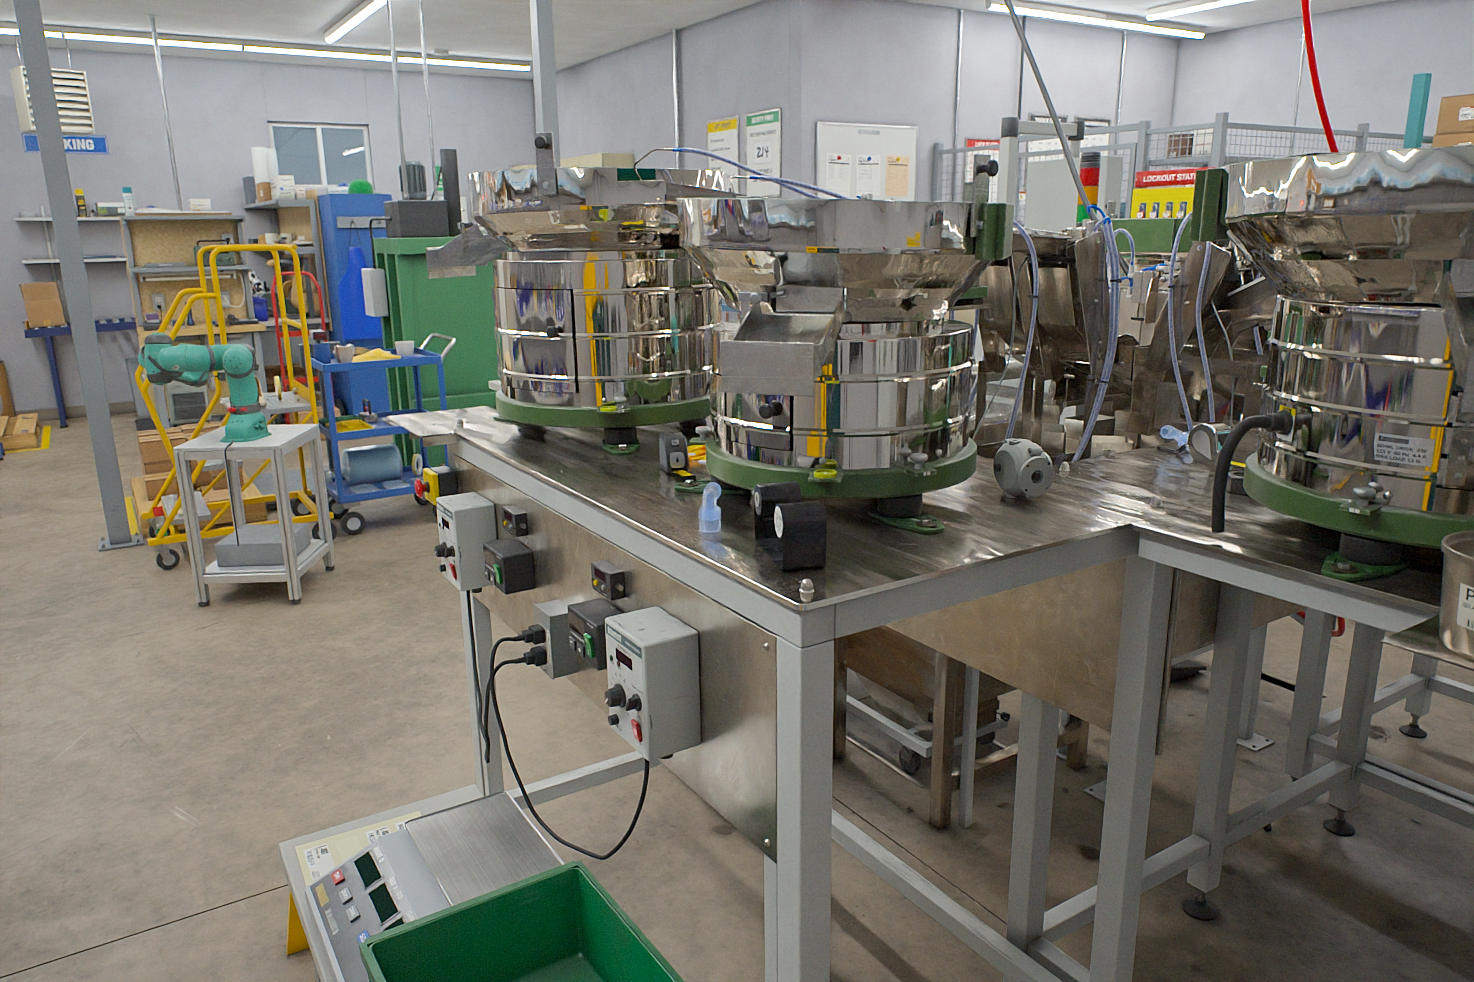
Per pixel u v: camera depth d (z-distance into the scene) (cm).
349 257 767.1
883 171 726.7
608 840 264.2
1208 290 208.0
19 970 220.5
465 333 611.4
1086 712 172.0
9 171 835.2
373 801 283.9
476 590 206.1
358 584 459.3
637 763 265.5
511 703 341.5
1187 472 171.2
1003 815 272.7
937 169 747.9
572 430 214.9
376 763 304.2
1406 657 366.8
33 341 867.7
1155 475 169.5
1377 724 318.6
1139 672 155.5
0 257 843.7
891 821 270.7
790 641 118.0
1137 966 216.7
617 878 248.6
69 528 554.4
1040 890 193.8
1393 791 249.5
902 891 215.9
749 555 131.4
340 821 274.5
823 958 129.4
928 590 125.7
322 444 765.2
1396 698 297.2
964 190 135.1
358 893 154.9
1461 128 619.8
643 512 152.0
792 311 141.6
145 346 425.4
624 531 152.4
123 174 877.3
